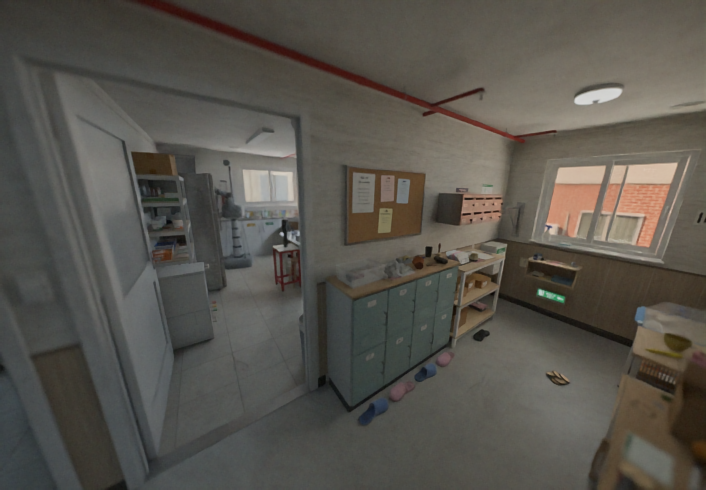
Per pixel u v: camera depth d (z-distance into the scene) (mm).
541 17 923
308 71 1315
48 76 859
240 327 2618
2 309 838
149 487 1223
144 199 2154
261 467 1322
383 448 1434
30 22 759
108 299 1084
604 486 699
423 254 2339
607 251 2519
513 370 2086
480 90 1425
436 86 1562
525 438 1513
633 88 1520
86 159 1014
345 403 1677
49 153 847
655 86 1485
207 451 1395
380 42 1106
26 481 1235
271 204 5741
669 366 1170
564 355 2295
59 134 902
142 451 1243
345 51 1186
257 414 1625
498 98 1738
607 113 2003
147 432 1294
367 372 1637
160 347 1790
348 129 1545
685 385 919
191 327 2255
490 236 3235
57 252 888
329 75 1388
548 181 2891
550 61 1231
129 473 1186
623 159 2371
